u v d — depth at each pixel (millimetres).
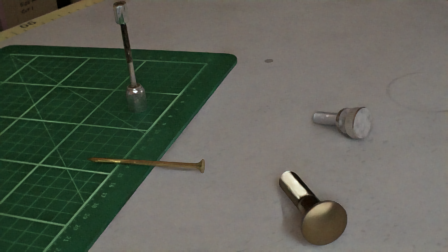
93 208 375
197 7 643
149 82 505
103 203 378
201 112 464
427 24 557
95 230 357
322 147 411
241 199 374
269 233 346
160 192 387
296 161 400
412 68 489
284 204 366
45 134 453
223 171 399
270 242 340
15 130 463
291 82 489
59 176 406
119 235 357
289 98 468
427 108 437
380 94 460
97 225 361
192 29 596
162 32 597
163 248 344
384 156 395
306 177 385
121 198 380
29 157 429
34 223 368
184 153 421
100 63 545
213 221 360
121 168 407
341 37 549
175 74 512
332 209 325
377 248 327
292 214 358
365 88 470
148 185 395
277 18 598
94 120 463
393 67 493
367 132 413
